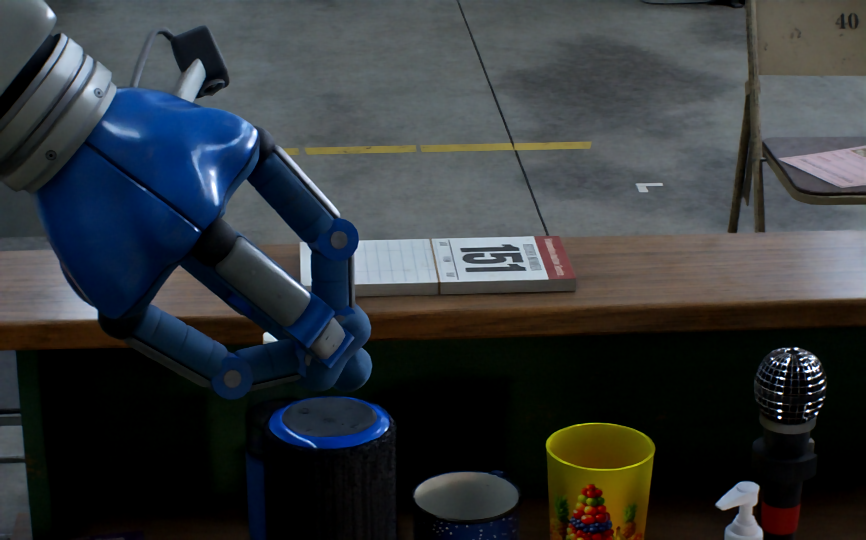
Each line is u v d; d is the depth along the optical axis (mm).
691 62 6556
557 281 1510
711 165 5465
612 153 5570
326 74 6400
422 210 5095
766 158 4023
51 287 1522
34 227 3114
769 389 1356
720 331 1579
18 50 708
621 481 1393
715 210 5096
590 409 1595
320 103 6068
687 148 5618
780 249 1603
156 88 6245
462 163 5479
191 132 727
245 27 7031
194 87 806
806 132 5778
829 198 3771
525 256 1557
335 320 763
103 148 721
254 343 1474
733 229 4284
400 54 6649
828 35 4076
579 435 1459
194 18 7172
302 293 739
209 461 1588
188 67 817
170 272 736
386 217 5043
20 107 711
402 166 5454
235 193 5230
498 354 1572
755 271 1554
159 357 761
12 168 727
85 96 721
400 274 1519
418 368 1572
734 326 1496
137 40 6857
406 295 1505
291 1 7430
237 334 1469
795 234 1638
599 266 1565
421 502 1473
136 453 1581
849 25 4081
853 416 1616
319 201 775
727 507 1293
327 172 5403
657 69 6465
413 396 1580
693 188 5269
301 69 6462
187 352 762
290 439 1327
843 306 1497
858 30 4082
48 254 1593
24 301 1494
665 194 5220
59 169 724
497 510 1488
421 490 1469
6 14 709
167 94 762
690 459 1619
